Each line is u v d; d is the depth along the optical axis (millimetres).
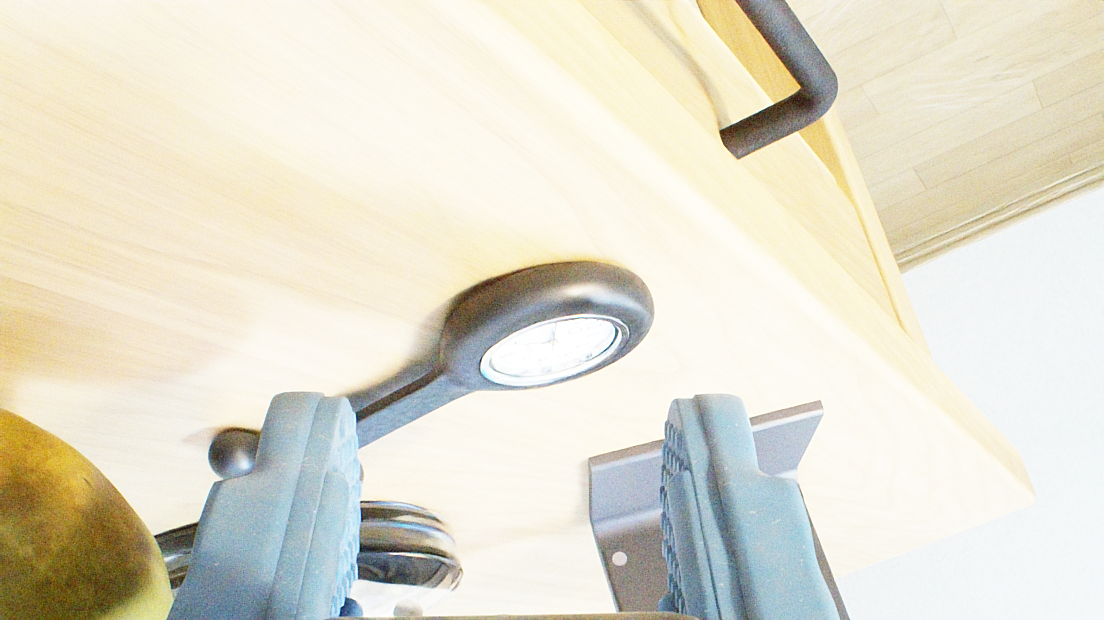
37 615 146
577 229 189
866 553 536
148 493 234
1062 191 2115
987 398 2115
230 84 133
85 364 180
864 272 487
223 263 167
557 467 297
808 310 251
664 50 317
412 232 175
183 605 132
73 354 176
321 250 172
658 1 334
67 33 117
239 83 133
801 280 244
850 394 312
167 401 200
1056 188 2116
